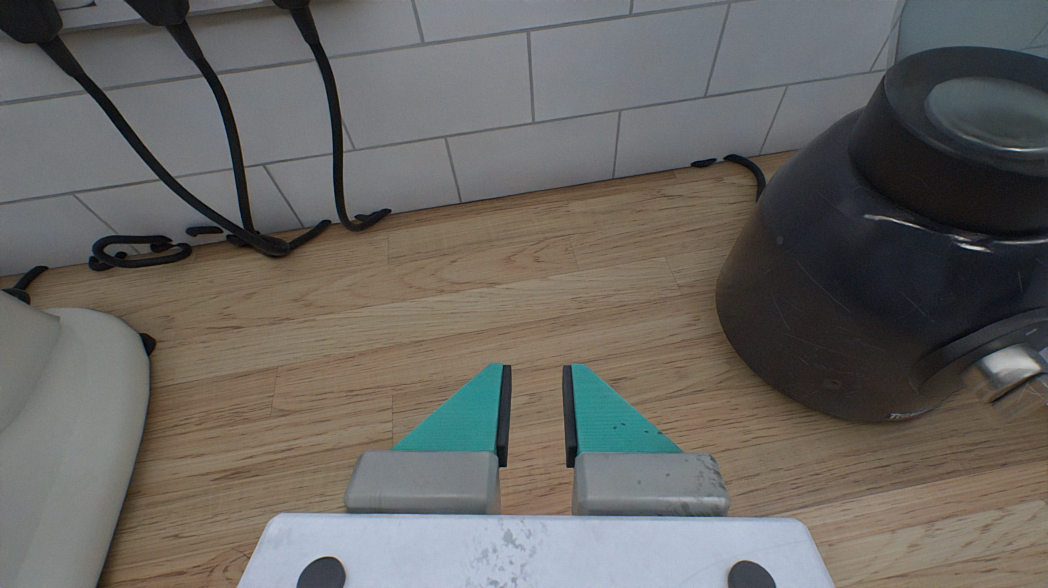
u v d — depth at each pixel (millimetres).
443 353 363
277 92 342
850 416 302
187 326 390
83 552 271
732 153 464
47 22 258
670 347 356
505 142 409
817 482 296
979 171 193
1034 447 301
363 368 359
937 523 280
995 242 209
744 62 386
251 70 327
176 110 339
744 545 69
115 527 293
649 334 363
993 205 200
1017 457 298
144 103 332
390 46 330
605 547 69
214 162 377
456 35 331
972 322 225
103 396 320
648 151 444
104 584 284
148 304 406
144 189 385
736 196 443
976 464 297
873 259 231
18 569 258
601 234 425
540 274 402
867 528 280
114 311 403
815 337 271
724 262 399
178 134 354
